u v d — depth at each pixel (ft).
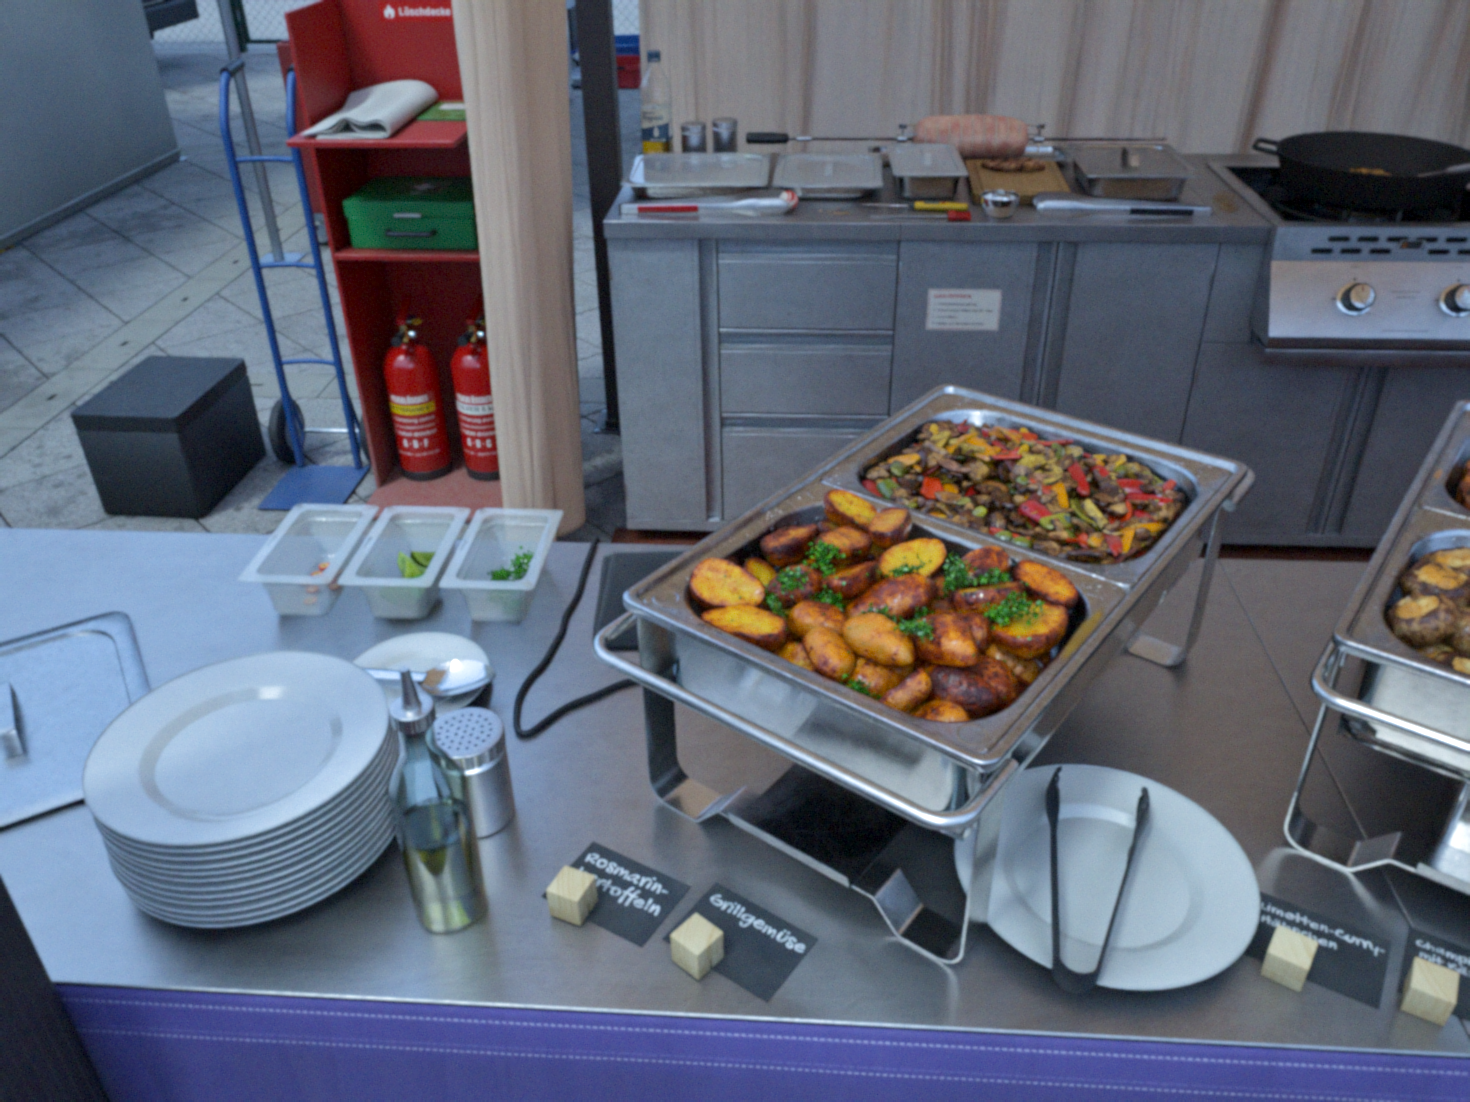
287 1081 3.192
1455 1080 2.860
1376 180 8.474
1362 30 10.396
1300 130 10.869
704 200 9.085
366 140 9.081
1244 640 4.291
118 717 3.418
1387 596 3.229
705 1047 2.997
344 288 10.306
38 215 18.852
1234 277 8.808
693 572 3.302
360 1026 3.050
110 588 4.689
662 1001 3.007
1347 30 10.355
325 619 4.484
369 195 10.111
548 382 9.535
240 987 3.060
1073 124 11.044
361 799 3.227
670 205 8.934
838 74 10.890
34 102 18.623
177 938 3.199
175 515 10.933
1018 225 8.654
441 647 4.258
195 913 3.111
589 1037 3.009
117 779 3.216
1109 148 9.730
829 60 10.872
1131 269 8.831
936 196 9.185
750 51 10.738
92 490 11.452
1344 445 9.450
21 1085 2.902
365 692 3.513
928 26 10.470
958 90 10.758
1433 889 3.286
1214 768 3.716
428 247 10.114
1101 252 8.780
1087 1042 2.902
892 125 10.974
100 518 10.980
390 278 11.307
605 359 12.068
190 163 22.840
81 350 14.571
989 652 3.134
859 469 3.928
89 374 13.918
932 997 3.006
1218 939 3.076
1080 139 10.066
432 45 10.171
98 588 4.690
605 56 10.539
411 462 11.283
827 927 3.201
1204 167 9.972
